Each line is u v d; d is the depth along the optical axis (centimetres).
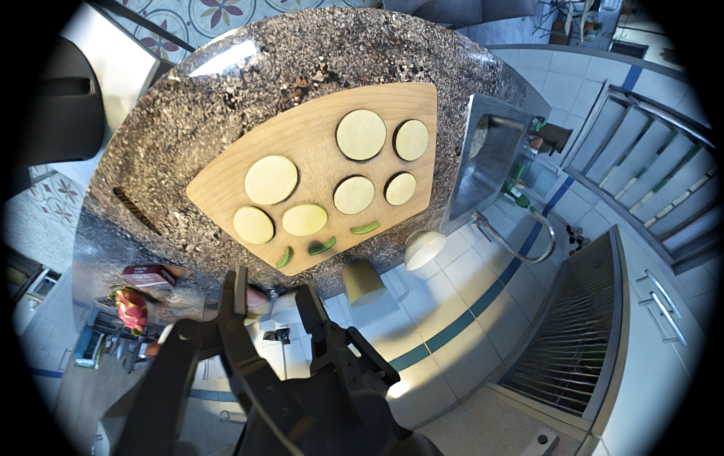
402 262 51.7
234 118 7.7
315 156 13.3
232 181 10.4
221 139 8.3
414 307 42.5
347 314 44.8
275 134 9.8
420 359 31.1
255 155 10.2
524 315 27.3
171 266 11.7
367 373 6.9
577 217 29.3
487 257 46.2
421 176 21.7
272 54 5.2
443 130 18.5
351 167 16.1
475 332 31.3
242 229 13.9
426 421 17.3
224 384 24.1
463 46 7.2
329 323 8.4
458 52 8.1
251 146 9.4
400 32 6.2
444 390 22.6
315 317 8.6
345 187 16.5
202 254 14.8
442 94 13.4
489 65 9.3
